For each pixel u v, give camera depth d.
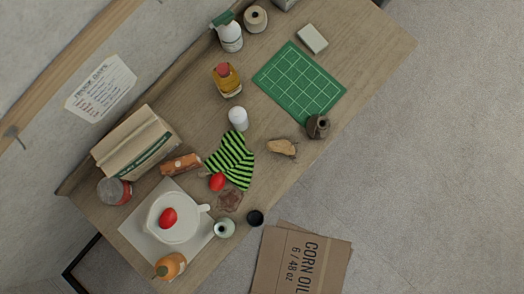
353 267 2.484
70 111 1.275
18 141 1.142
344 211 2.532
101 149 1.381
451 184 2.551
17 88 0.982
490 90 2.637
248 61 1.733
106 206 1.651
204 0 1.464
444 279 2.467
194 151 1.681
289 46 1.738
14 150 1.154
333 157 2.579
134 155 1.377
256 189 1.658
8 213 1.370
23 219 1.501
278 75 1.720
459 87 2.640
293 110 1.699
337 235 2.512
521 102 2.625
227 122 1.697
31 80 1.009
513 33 2.696
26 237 1.631
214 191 1.658
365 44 1.741
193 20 1.512
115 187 1.546
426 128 2.602
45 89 1.049
